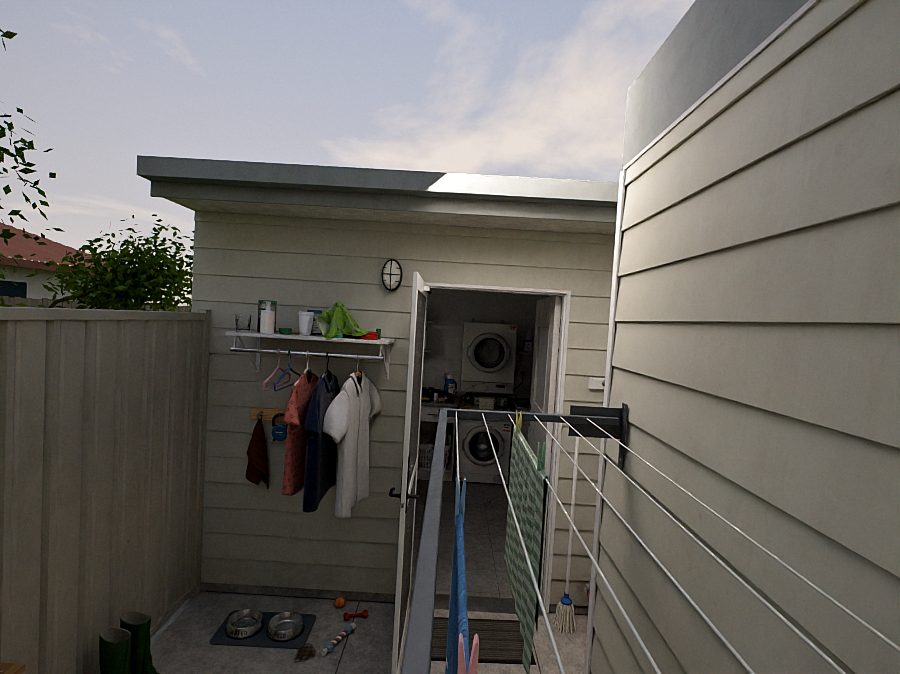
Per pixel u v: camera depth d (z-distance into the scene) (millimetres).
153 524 2592
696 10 1271
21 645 1807
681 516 1199
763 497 896
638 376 1547
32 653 1859
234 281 3038
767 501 885
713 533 1056
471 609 3083
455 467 5739
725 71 1110
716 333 1103
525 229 2987
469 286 3015
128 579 2409
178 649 2578
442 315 6001
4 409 1686
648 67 1586
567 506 3077
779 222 897
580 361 3034
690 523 1153
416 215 2764
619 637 1573
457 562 614
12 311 1679
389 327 3036
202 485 3060
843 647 703
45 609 1915
